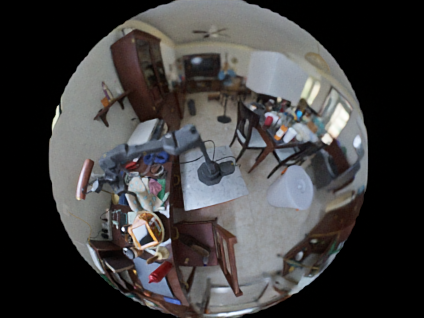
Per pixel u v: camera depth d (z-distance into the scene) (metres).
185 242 0.481
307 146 0.530
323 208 0.712
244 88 2.731
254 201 1.078
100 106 0.308
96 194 0.287
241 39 1.166
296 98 1.154
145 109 0.813
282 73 0.787
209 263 0.406
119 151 0.191
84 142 0.217
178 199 0.657
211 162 0.503
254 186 1.198
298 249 0.407
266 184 1.200
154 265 0.203
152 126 0.767
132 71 0.405
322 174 0.800
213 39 1.449
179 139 0.282
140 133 0.722
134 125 0.823
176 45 1.630
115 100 0.356
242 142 1.091
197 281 0.451
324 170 0.765
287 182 0.671
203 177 0.642
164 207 0.413
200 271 0.565
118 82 0.413
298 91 0.995
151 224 0.314
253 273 0.468
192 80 2.946
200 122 2.069
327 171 0.684
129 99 0.638
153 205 0.399
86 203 0.169
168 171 0.542
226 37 1.194
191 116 2.248
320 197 0.870
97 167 0.342
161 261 0.239
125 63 0.292
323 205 0.747
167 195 0.438
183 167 0.701
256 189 1.171
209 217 0.997
